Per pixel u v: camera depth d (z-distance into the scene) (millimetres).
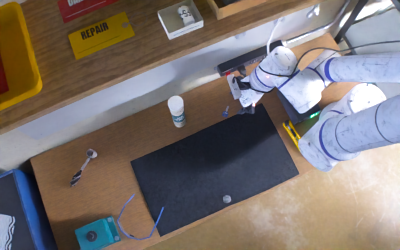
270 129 1459
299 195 2227
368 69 942
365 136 891
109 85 625
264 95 1510
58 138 1405
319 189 2233
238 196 1380
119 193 1403
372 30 1564
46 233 1413
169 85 1401
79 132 1444
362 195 2208
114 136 1477
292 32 1379
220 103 1506
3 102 565
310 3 658
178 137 1466
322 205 2201
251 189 1386
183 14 623
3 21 653
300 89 1133
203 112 1496
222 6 649
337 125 1057
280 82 1156
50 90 612
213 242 2158
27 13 666
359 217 2166
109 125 1492
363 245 2110
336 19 1444
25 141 1291
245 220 2193
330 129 1090
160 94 1446
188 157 1435
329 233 2145
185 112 1499
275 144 1439
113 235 1343
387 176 2238
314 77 1143
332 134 1076
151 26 644
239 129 1463
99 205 1390
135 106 1449
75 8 662
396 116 741
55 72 622
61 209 1389
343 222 2161
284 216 2190
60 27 651
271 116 1480
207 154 1436
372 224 2147
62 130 1351
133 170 1430
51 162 1451
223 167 1417
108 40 637
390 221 2146
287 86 1146
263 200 2227
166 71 1230
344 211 2182
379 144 870
